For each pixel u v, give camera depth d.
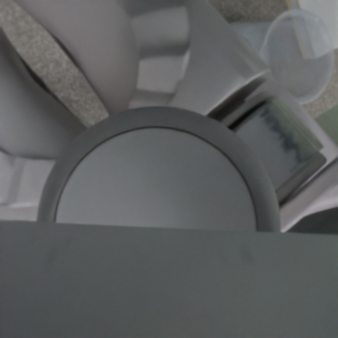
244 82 0.172
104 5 0.176
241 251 0.052
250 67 0.176
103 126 0.112
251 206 0.109
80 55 0.185
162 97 0.172
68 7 0.180
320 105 0.685
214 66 0.172
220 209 0.109
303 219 1.334
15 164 0.174
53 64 0.538
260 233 0.056
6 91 0.181
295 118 0.175
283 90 0.268
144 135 0.111
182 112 0.112
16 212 0.172
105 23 0.176
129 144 0.111
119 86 0.178
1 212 0.174
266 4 0.636
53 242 0.052
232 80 0.171
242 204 0.109
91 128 0.113
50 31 0.195
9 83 0.183
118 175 0.111
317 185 0.165
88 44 0.180
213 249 0.052
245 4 0.624
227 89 0.170
